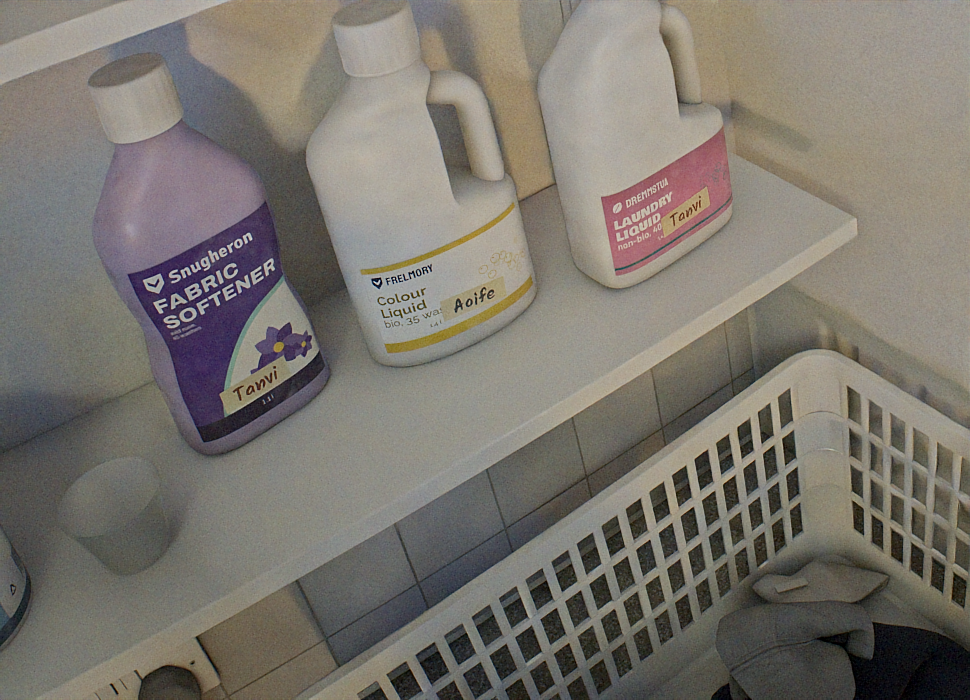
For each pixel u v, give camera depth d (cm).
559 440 102.9
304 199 81.1
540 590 105.4
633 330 75.5
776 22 95.6
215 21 73.6
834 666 79.6
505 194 75.4
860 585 96.5
